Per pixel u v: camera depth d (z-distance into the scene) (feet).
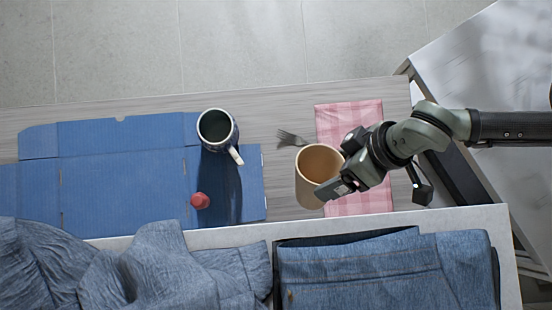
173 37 6.751
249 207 3.965
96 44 6.737
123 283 2.147
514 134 2.402
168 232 2.242
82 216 3.955
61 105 4.055
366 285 2.060
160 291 1.975
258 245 2.240
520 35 4.099
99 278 2.179
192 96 4.066
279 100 4.064
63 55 6.720
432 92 4.050
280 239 2.252
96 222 3.950
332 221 2.273
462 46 4.089
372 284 2.060
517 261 4.353
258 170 3.995
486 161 3.993
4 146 4.020
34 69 6.699
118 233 3.942
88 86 6.678
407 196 3.987
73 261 2.233
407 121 2.452
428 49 4.086
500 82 4.059
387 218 2.275
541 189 3.972
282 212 3.971
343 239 2.083
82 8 6.786
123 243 2.261
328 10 6.794
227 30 6.762
